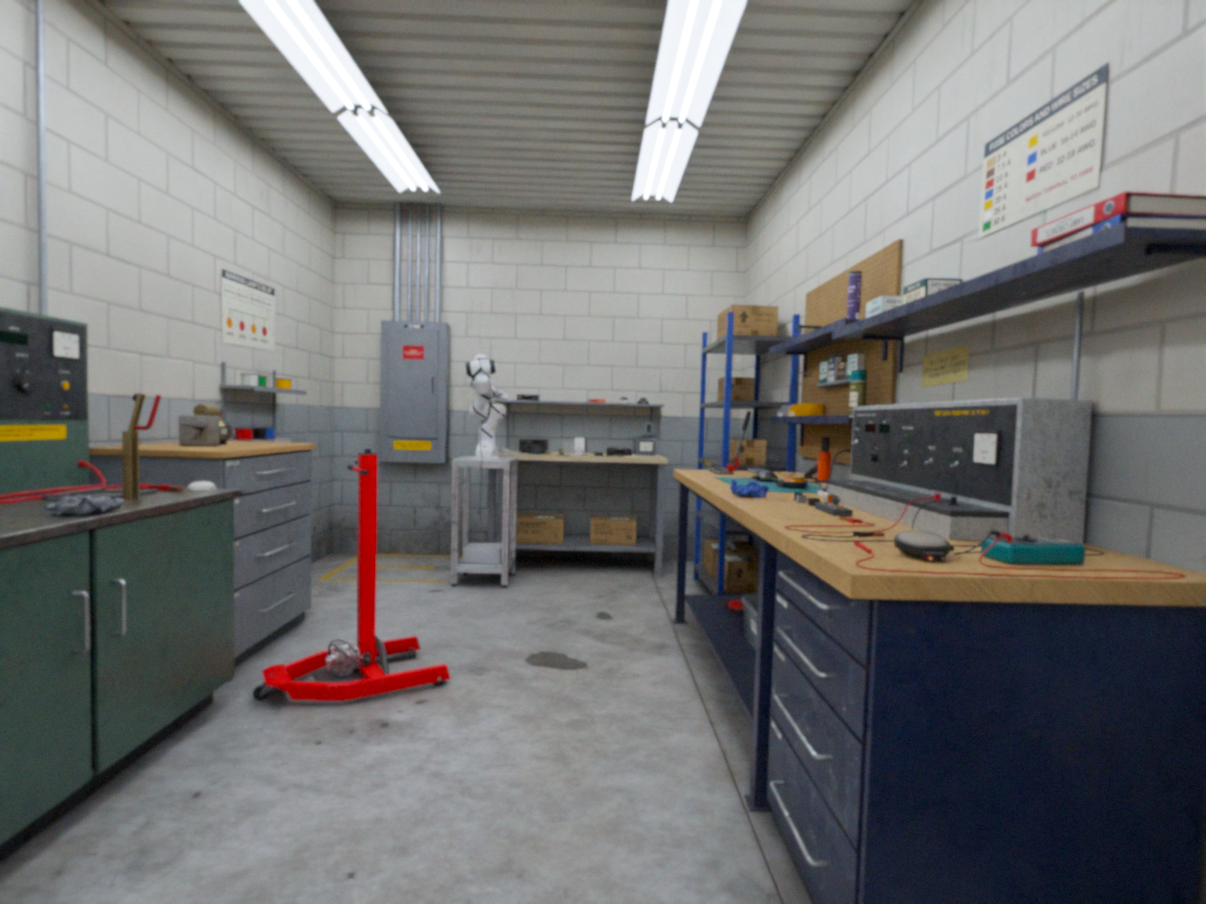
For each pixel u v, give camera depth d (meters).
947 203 2.313
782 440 4.221
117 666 1.944
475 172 4.557
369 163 4.450
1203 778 1.264
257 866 1.665
